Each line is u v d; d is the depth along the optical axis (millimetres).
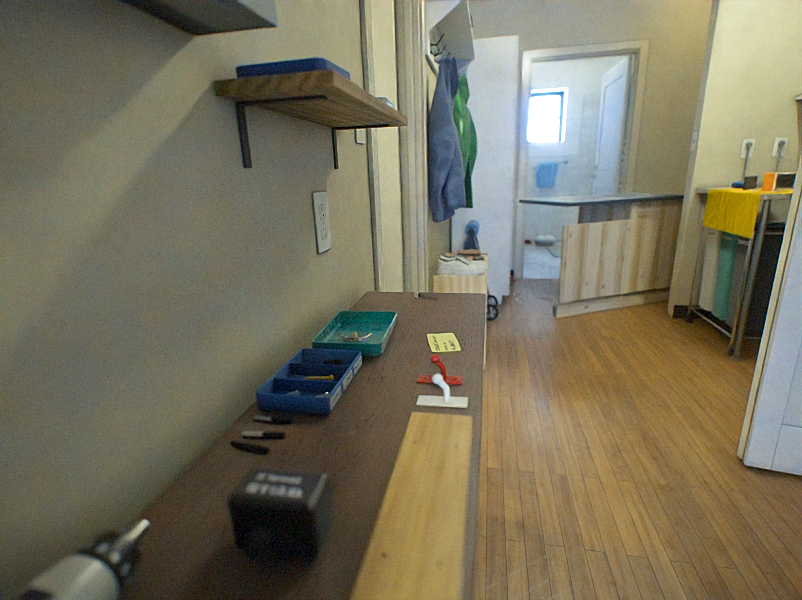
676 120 3784
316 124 817
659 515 1391
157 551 349
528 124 4024
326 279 885
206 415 513
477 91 3221
